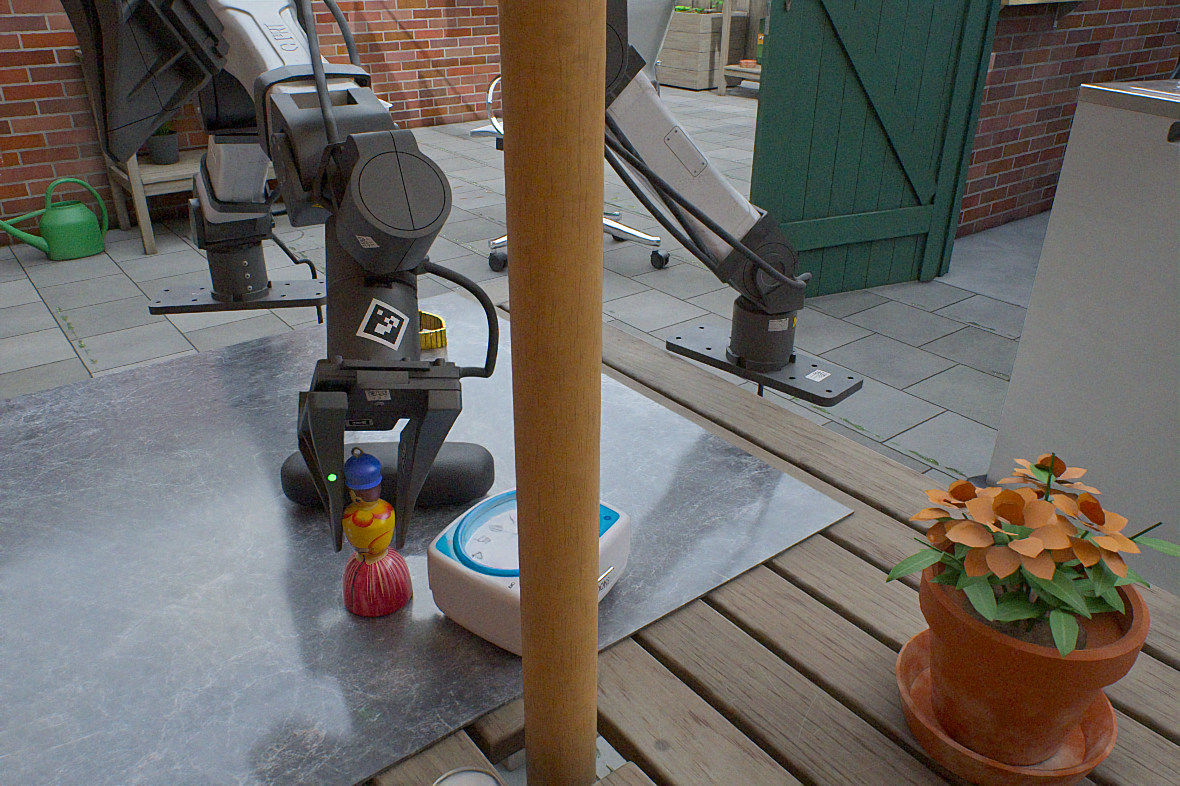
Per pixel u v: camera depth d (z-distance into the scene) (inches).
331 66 24.18
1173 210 51.36
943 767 18.40
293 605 22.57
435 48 236.12
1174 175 51.00
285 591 23.05
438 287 128.84
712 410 32.35
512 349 14.28
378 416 22.10
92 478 27.89
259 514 26.16
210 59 22.37
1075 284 58.54
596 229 13.26
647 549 24.72
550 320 13.54
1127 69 166.71
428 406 20.10
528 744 18.11
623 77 27.44
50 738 18.76
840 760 18.48
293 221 22.54
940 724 19.05
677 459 29.06
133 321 116.80
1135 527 56.82
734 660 21.06
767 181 112.52
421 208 19.55
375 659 20.87
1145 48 168.10
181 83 22.76
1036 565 15.26
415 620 22.08
